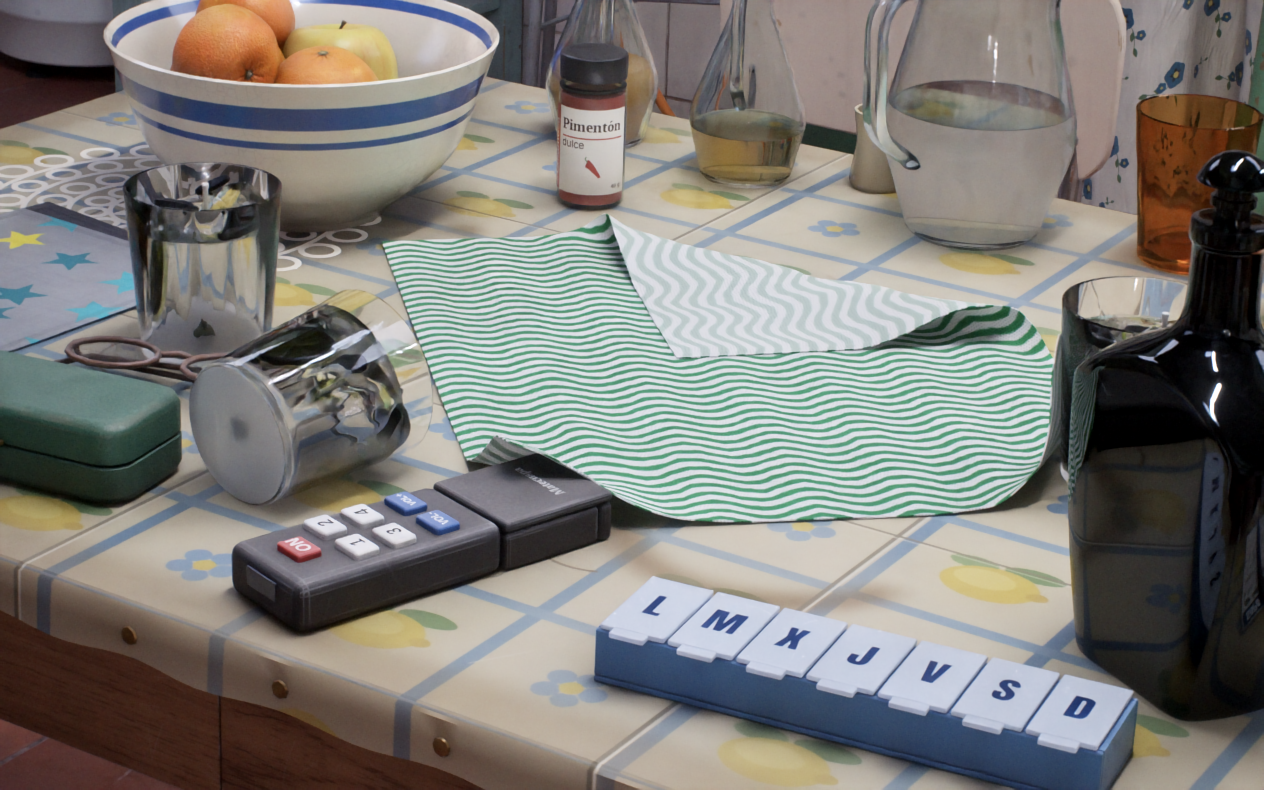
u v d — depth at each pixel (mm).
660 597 1196
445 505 1284
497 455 1357
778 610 1192
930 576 1290
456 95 1669
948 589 1278
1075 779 1099
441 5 1795
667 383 1496
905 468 1401
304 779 1289
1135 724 1137
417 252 1677
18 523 1307
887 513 1350
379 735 1171
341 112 1619
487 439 1417
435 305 1594
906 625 1242
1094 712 1115
